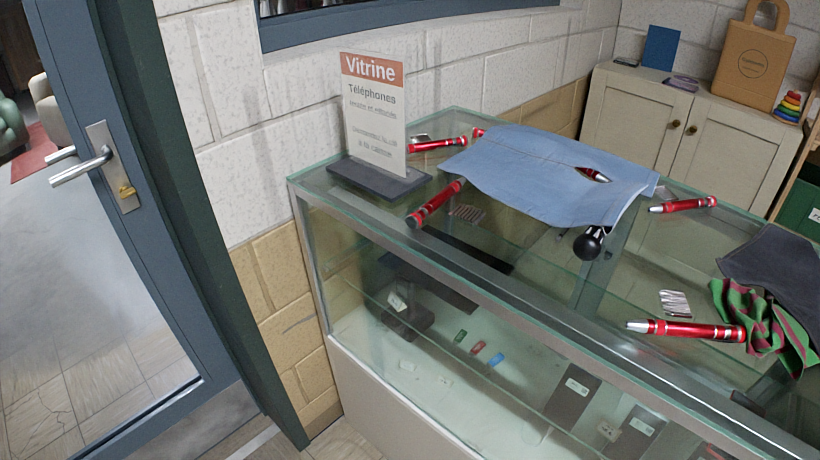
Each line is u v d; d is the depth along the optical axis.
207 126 0.585
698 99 1.299
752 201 1.311
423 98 0.927
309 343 1.019
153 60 0.471
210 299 0.875
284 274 0.850
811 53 1.117
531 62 1.225
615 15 1.622
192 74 0.529
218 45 0.536
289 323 0.929
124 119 0.631
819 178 1.267
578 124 1.803
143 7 0.427
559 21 1.248
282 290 0.866
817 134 1.078
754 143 1.214
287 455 1.211
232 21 0.533
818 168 1.255
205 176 0.621
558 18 1.234
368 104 0.623
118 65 0.539
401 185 0.654
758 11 1.202
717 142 1.324
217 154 0.620
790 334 0.355
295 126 0.709
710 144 1.349
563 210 0.596
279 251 0.812
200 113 0.567
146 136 0.590
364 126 0.657
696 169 1.439
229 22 0.531
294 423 1.118
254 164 0.681
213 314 0.976
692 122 1.359
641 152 1.591
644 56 1.593
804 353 0.334
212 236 0.670
